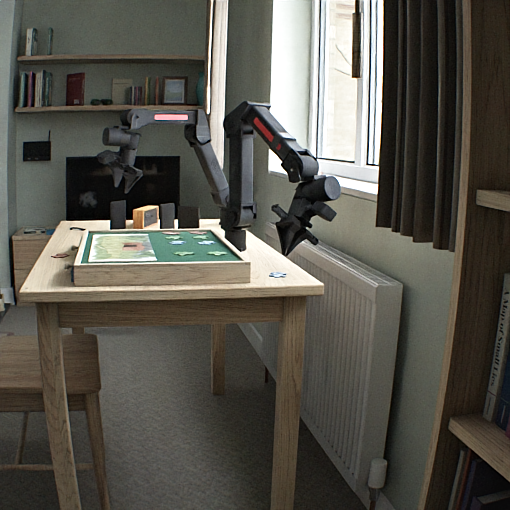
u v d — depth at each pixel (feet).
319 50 8.660
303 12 8.700
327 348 5.734
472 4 2.009
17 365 4.966
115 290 4.130
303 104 8.989
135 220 6.841
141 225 6.838
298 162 4.935
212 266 4.351
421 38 2.640
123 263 4.222
